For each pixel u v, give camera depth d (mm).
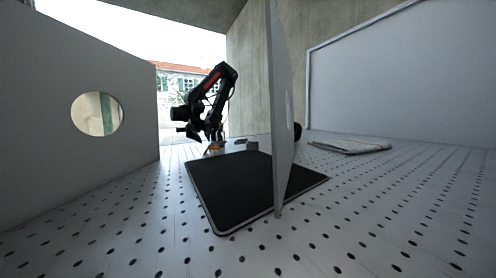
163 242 155
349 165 360
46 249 151
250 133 2864
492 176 284
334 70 901
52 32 211
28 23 189
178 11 2848
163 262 134
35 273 128
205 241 155
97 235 167
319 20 1424
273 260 134
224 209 202
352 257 137
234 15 3005
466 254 135
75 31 237
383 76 694
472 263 127
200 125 543
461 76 507
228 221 180
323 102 981
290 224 176
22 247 154
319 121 1018
